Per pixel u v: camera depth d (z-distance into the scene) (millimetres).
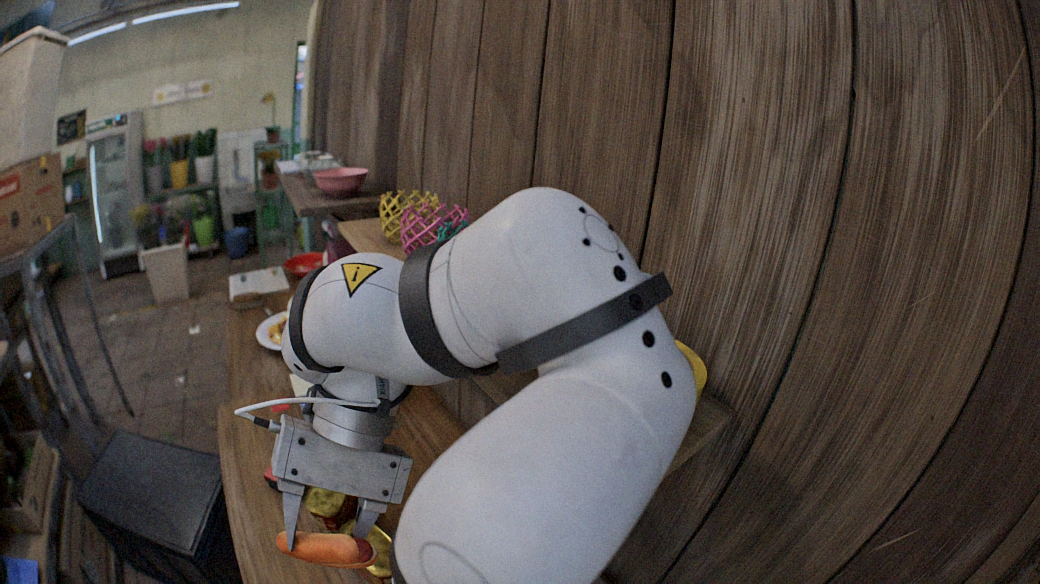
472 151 605
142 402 1523
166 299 2485
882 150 188
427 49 679
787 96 239
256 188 2813
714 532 350
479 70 554
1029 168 80
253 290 1319
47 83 516
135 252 2813
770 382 294
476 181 609
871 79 178
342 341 241
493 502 115
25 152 489
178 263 2464
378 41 896
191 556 646
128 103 2548
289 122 3943
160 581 729
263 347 1031
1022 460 83
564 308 183
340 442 314
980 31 79
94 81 2087
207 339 2211
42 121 566
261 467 602
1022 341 101
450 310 215
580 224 190
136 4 2027
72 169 2165
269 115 3760
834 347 244
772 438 295
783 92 241
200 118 3244
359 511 345
